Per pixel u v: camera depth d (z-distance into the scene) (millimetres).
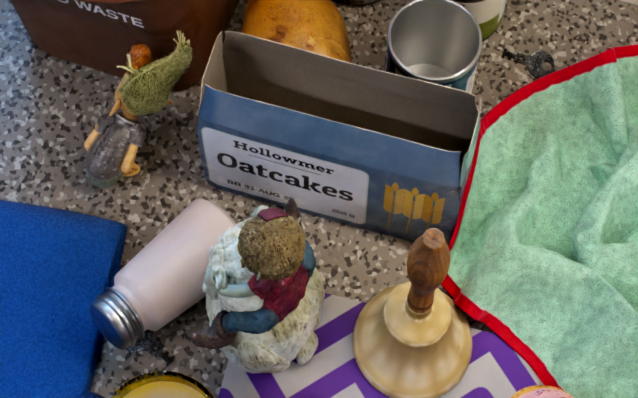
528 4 969
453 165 782
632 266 844
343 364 839
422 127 855
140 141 868
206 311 858
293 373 836
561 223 883
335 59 802
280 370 815
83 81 939
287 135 803
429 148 776
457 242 872
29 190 899
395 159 791
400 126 863
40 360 829
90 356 834
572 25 961
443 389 826
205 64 923
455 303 839
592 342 821
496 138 911
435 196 811
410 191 814
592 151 908
